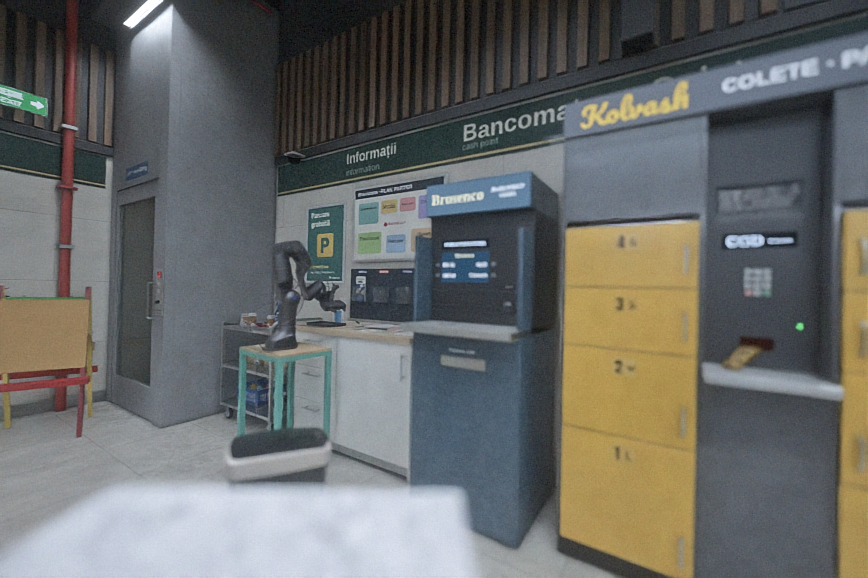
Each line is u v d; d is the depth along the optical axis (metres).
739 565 1.338
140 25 3.413
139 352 3.967
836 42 1.214
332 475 2.356
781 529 1.279
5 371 2.685
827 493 1.221
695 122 1.433
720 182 1.483
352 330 2.582
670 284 1.452
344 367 2.564
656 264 1.479
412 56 2.949
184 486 2.190
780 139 1.388
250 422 3.225
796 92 1.264
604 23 2.152
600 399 1.582
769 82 1.302
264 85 3.764
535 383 1.921
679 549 1.421
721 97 1.375
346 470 2.424
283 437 1.524
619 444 1.539
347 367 2.548
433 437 1.974
